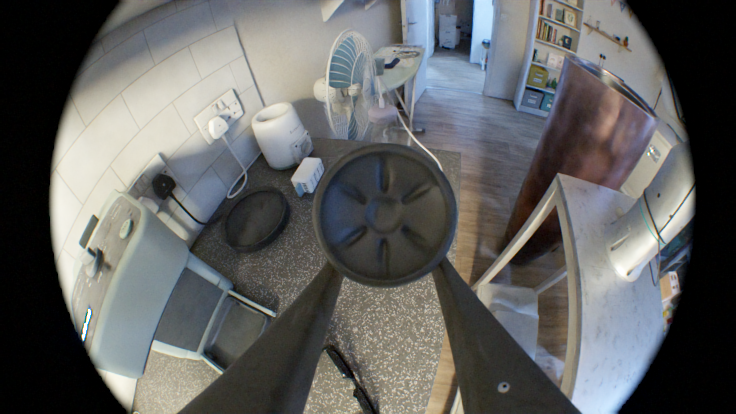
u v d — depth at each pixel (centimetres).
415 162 7.5
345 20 99.5
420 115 240.8
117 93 19.4
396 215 8.2
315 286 7.2
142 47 20.6
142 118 27.5
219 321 32.7
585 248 31.2
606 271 27.0
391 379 27.0
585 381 16.2
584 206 37.1
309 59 81.1
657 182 16.3
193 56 34.5
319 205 7.5
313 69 85.8
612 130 37.8
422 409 23.3
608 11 87.8
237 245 42.7
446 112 242.0
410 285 36.5
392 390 25.8
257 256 42.7
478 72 332.3
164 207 37.1
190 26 29.7
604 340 19.2
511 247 69.2
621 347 16.4
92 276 8.9
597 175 49.7
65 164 10.7
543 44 179.6
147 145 30.4
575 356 20.7
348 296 36.3
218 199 53.3
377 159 7.7
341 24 96.9
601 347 18.7
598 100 37.9
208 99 43.3
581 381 16.5
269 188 52.5
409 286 36.4
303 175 50.0
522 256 107.6
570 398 15.7
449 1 408.1
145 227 13.1
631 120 30.6
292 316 5.7
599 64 154.2
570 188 40.8
